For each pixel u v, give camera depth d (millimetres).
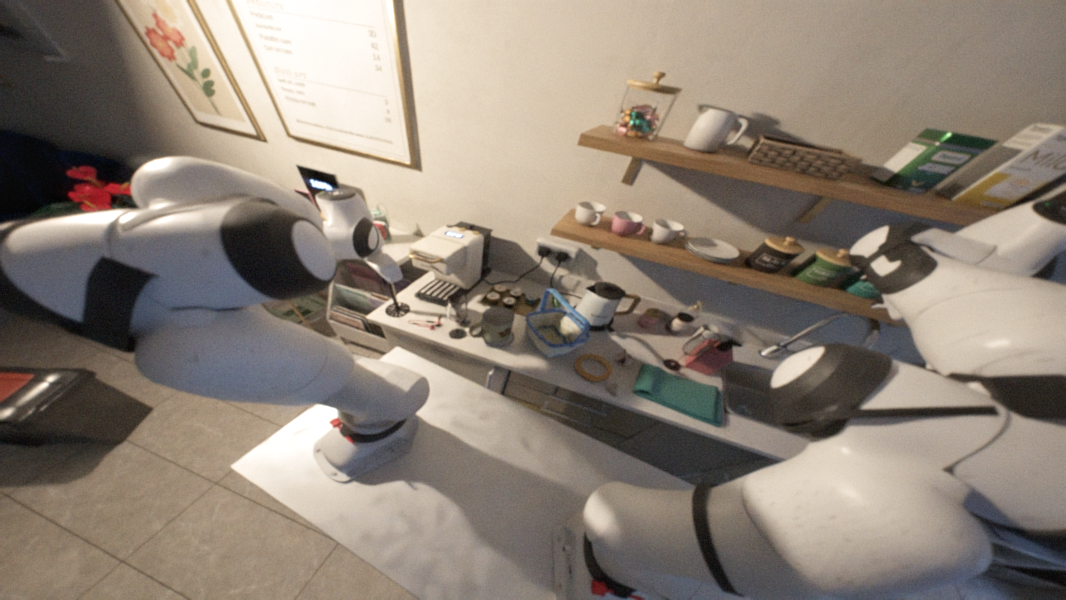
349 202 593
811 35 551
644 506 367
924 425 224
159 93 1185
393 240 1253
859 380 247
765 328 1080
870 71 560
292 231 242
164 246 211
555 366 940
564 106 765
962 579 190
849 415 241
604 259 1084
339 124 1009
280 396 309
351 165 1141
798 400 270
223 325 249
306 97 973
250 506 1214
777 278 777
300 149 1164
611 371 936
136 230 211
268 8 809
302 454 681
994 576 1331
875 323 761
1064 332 211
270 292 247
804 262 774
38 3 1053
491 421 798
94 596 986
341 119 992
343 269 1560
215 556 1092
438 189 1091
